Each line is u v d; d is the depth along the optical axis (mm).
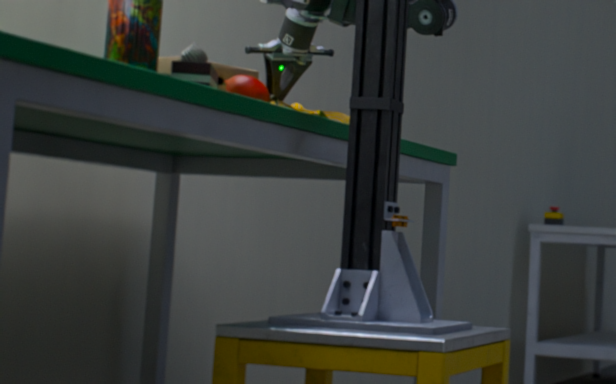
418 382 1724
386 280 1910
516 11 5651
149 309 2787
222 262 3255
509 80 5568
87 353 2723
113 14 1766
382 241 1918
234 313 3317
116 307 2821
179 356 3069
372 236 1932
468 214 5075
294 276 3639
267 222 3481
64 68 1428
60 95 1439
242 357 1789
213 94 1736
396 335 1766
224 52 3248
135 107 1579
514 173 5660
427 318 1922
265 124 1900
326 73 3819
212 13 3189
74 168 2671
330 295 1882
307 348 1768
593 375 6800
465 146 5028
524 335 5848
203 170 2790
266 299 3482
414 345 1731
